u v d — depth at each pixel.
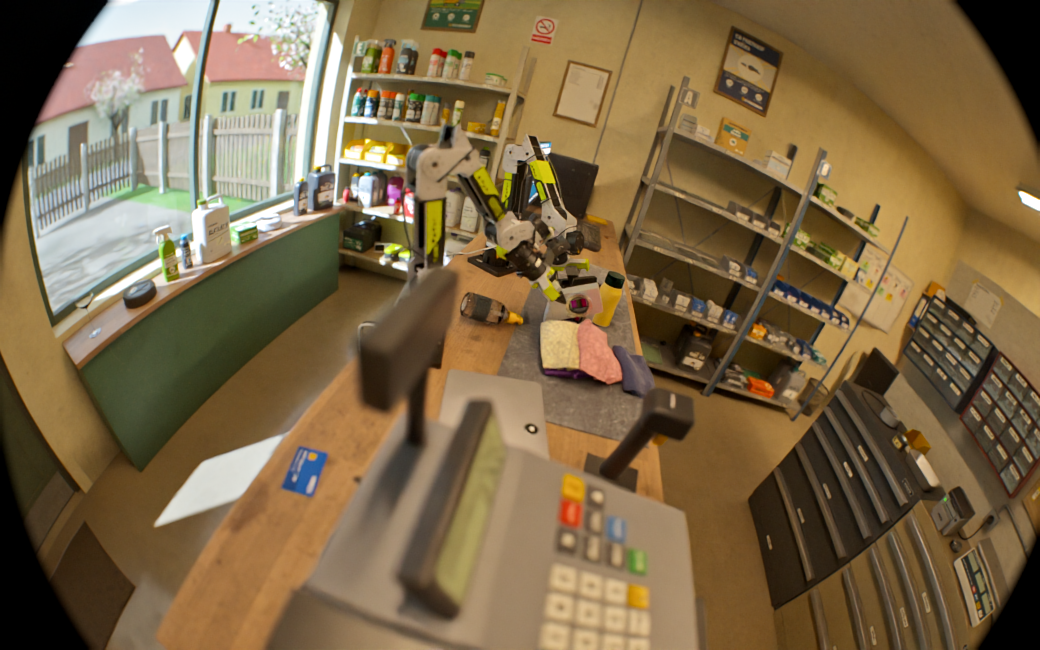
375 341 0.201
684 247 2.328
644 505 0.397
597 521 0.345
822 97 1.632
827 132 1.759
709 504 1.710
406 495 0.302
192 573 0.252
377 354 0.199
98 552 0.477
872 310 2.328
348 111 2.126
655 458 0.670
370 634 0.175
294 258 1.908
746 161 1.723
